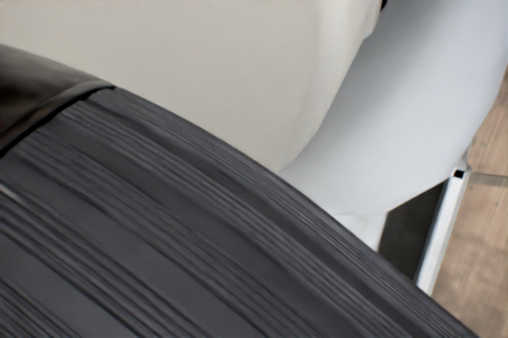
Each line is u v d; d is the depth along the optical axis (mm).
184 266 81
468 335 92
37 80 90
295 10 113
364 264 89
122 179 84
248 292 82
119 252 81
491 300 401
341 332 83
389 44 147
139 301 79
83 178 83
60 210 82
